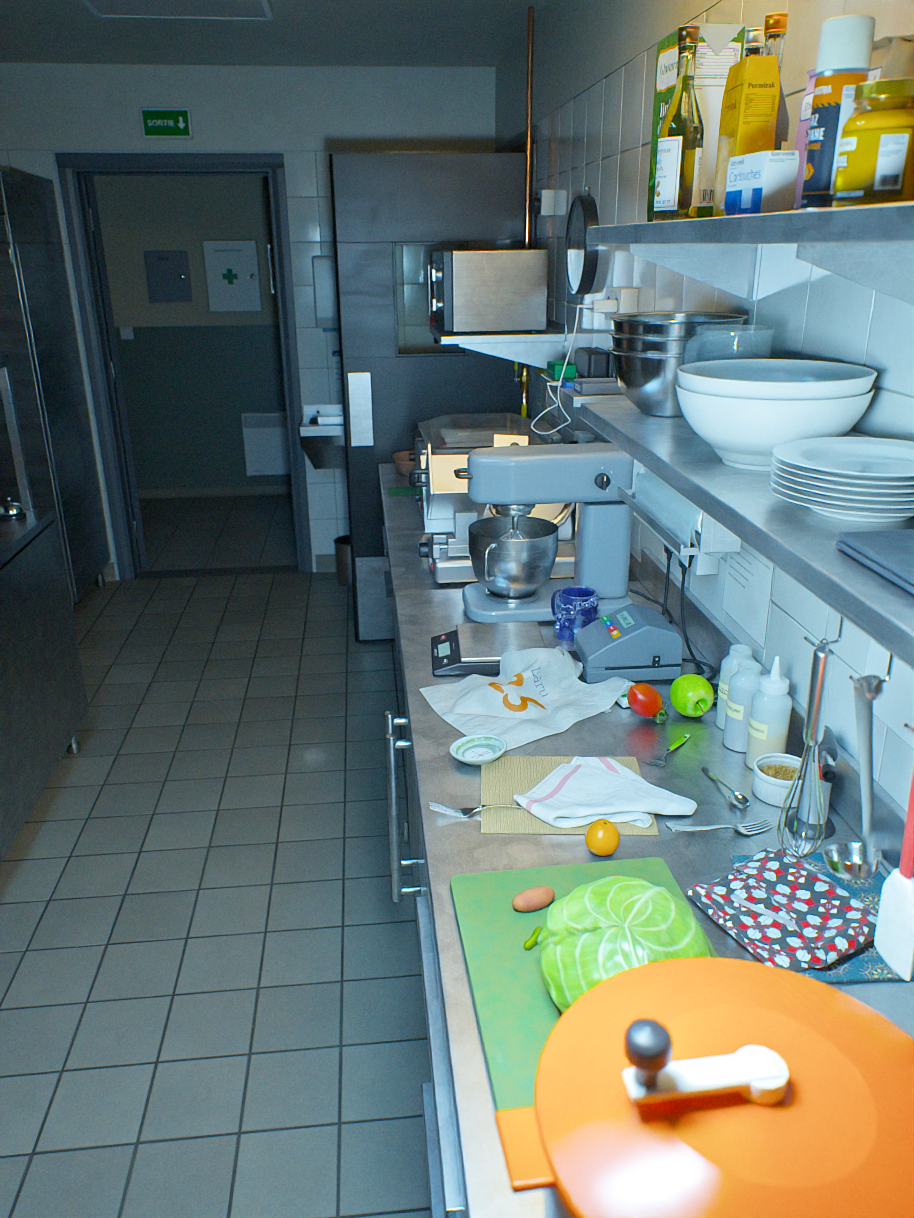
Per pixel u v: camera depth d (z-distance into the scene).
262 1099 2.068
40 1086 2.111
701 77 1.534
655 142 1.672
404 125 4.614
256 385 6.771
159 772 3.349
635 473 1.701
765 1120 0.639
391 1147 1.955
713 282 1.712
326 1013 2.293
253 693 3.928
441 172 3.709
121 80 4.439
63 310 4.580
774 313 1.641
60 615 3.225
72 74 4.414
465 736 1.696
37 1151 1.963
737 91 1.272
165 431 6.827
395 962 2.450
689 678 1.730
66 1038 2.235
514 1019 1.059
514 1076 0.988
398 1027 2.249
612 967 0.994
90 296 4.747
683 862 1.346
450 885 1.291
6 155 4.505
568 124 3.108
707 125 1.561
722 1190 0.598
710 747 1.649
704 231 1.184
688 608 2.091
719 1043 0.700
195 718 3.727
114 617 4.754
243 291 6.414
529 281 3.237
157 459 6.892
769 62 1.246
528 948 1.156
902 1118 0.648
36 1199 1.865
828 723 1.512
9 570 2.789
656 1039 0.625
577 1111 0.665
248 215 6.375
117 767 3.385
